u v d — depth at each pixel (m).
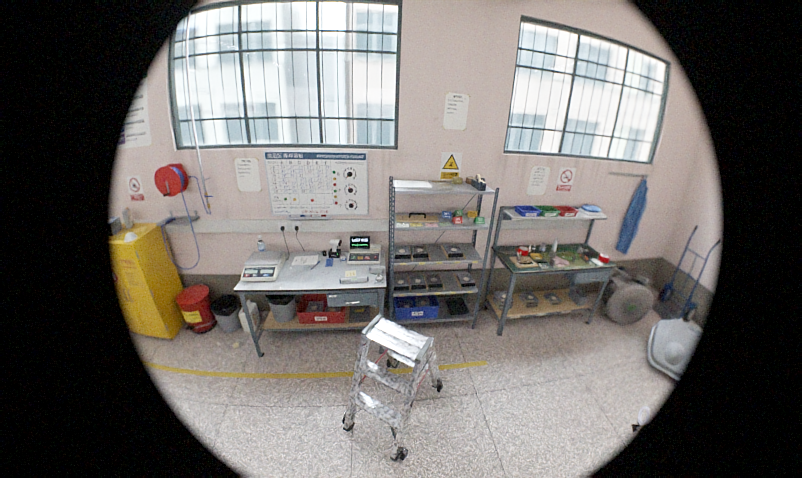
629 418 1.791
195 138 1.978
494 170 2.569
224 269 2.581
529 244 2.963
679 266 2.910
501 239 2.886
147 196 2.184
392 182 2.414
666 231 3.231
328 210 2.485
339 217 2.540
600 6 2.074
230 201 2.333
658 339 2.266
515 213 2.564
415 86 2.187
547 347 2.565
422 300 2.798
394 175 2.455
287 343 2.460
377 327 1.752
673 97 2.504
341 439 1.706
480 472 1.539
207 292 2.424
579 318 2.960
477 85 2.247
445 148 2.423
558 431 1.780
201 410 1.713
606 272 2.576
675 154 2.789
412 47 2.067
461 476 1.517
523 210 2.633
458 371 2.298
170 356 2.103
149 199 2.198
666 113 2.571
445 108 2.287
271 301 2.334
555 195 2.768
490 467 1.568
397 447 1.554
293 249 2.602
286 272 2.221
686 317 2.733
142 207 2.212
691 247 2.939
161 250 2.217
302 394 1.997
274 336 2.522
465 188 2.250
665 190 2.965
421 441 1.732
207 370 2.062
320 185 2.386
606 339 2.646
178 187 2.043
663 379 2.087
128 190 2.123
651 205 3.018
